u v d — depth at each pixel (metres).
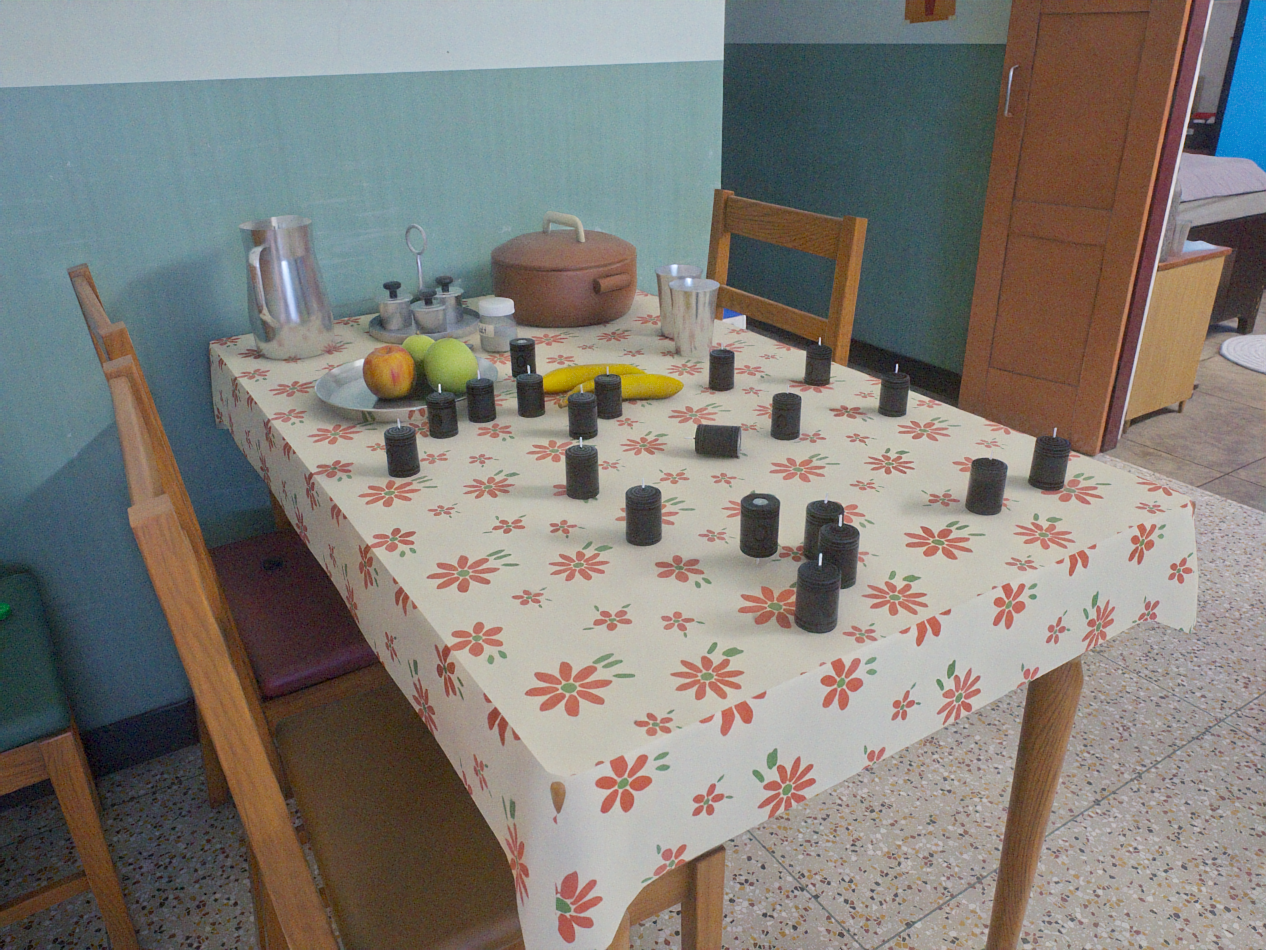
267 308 1.415
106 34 1.353
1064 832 1.566
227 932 1.417
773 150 3.867
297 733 1.114
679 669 0.735
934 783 1.671
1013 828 1.194
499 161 1.729
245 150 1.500
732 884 1.482
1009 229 2.871
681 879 0.999
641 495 0.896
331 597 1.382
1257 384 3.465
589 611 0.810
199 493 1.647
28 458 1.487
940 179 3.205
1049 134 2.714
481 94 1.669
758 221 1.708
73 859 1.549
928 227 3.295
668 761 0.669
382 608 0.893
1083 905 1.436
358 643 1.278
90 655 1.643
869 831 1.574
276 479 1.241
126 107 1.396
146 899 1.474
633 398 1.266
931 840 1.555
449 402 1.145
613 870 0.663
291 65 1.493
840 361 1.585
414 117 1.621
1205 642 2.036
